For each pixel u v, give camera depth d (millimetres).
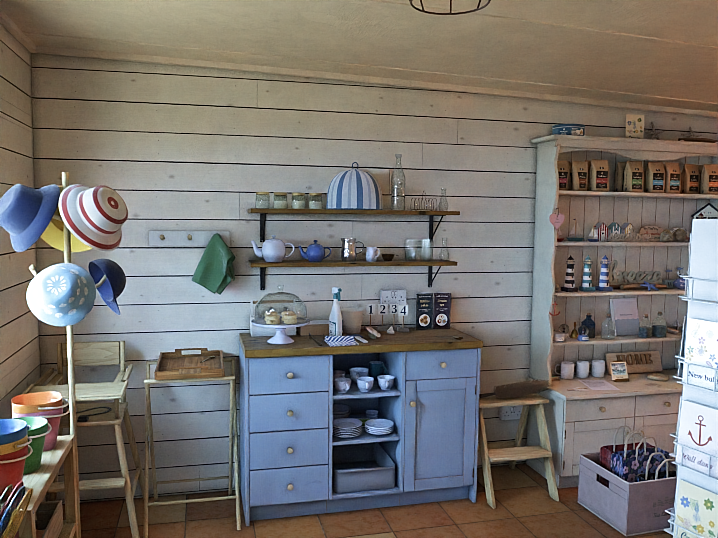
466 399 3386
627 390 3670
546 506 3415
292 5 2411
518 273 3896
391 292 3669
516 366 3949
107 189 2373
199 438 3520
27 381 3036
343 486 3280
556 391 3642
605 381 3871
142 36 2904
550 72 3276
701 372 1541
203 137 3380
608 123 3957
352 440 3266
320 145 3534
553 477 3517
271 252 3339
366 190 3390
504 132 3793
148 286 3378
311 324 3512
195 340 3463
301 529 3139
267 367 3112
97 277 2619
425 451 3362
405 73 3437
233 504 3404
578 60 3019
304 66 3369
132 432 3301
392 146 3634
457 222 3771
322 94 3512
